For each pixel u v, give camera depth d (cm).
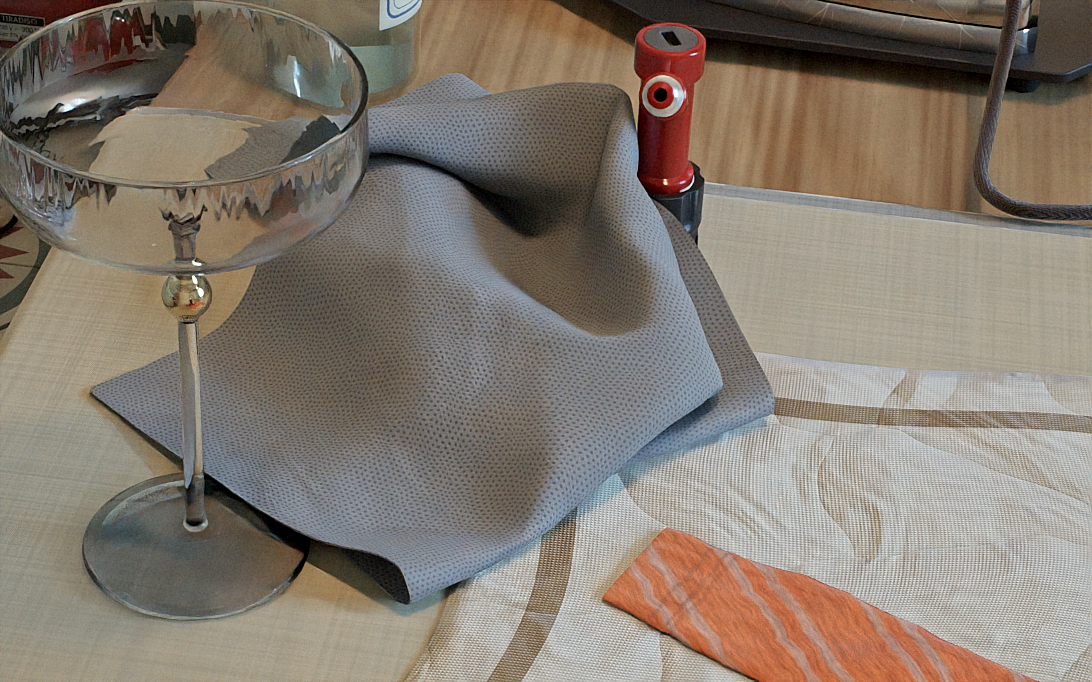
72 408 90.1
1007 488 88.4
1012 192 105.6
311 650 80.8
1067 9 114.7
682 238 94.8
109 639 80.8
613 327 89.9
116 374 91.8
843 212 102.1
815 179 105.8
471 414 87.0
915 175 106.4
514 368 87.7
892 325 96.0
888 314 96.5
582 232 95.4
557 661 80.7
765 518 86.7
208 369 91.9
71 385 91.2
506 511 85.1
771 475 88.5
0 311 241.0
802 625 81.9
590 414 86.2
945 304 97.2
